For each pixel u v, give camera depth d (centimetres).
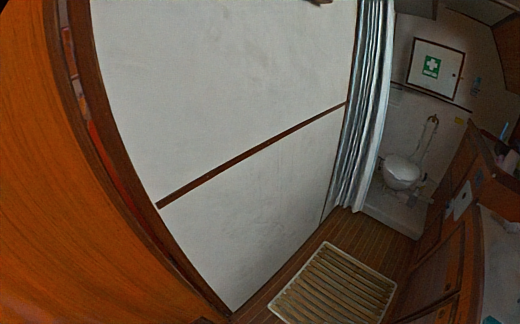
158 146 31.8
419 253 111.2
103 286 28.9
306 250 140.5
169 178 36.4
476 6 48.2
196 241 50.1
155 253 36.9
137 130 27.4
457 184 95.8
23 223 13.1
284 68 48.2
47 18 7.6
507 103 74.0
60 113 14.9
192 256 51.1
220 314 79.1
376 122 87.1
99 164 22.0
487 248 42.9
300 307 105.4
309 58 54.2
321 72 62.6
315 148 84.1
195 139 37.7
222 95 38.1
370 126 95.3
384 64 69.3
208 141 40.5
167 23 22.7
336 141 101.7
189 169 39.5
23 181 12.5
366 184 113.9
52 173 16.4
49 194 16.6
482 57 76.0
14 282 10.4
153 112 28.5
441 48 90.0
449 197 105.4
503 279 38.0
